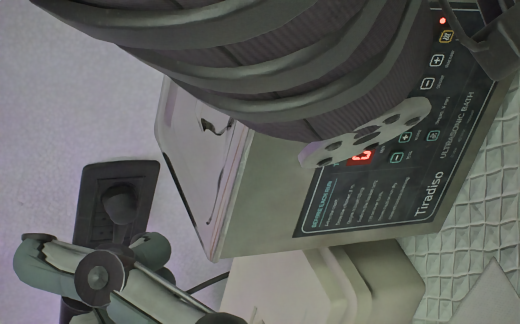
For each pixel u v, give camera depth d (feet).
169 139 2.505
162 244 1.014
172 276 1.075
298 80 0.560
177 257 3.384
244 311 3.065
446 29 1.970
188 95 2.366
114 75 2.629
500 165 2.316
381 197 2.311
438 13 1.935
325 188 2.201
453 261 2.539
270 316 2.860
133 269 0.801
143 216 3.100
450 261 2.553
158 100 2.766
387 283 2.603
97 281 0.788
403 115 0.862
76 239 3.060
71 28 2.450
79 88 2.616
